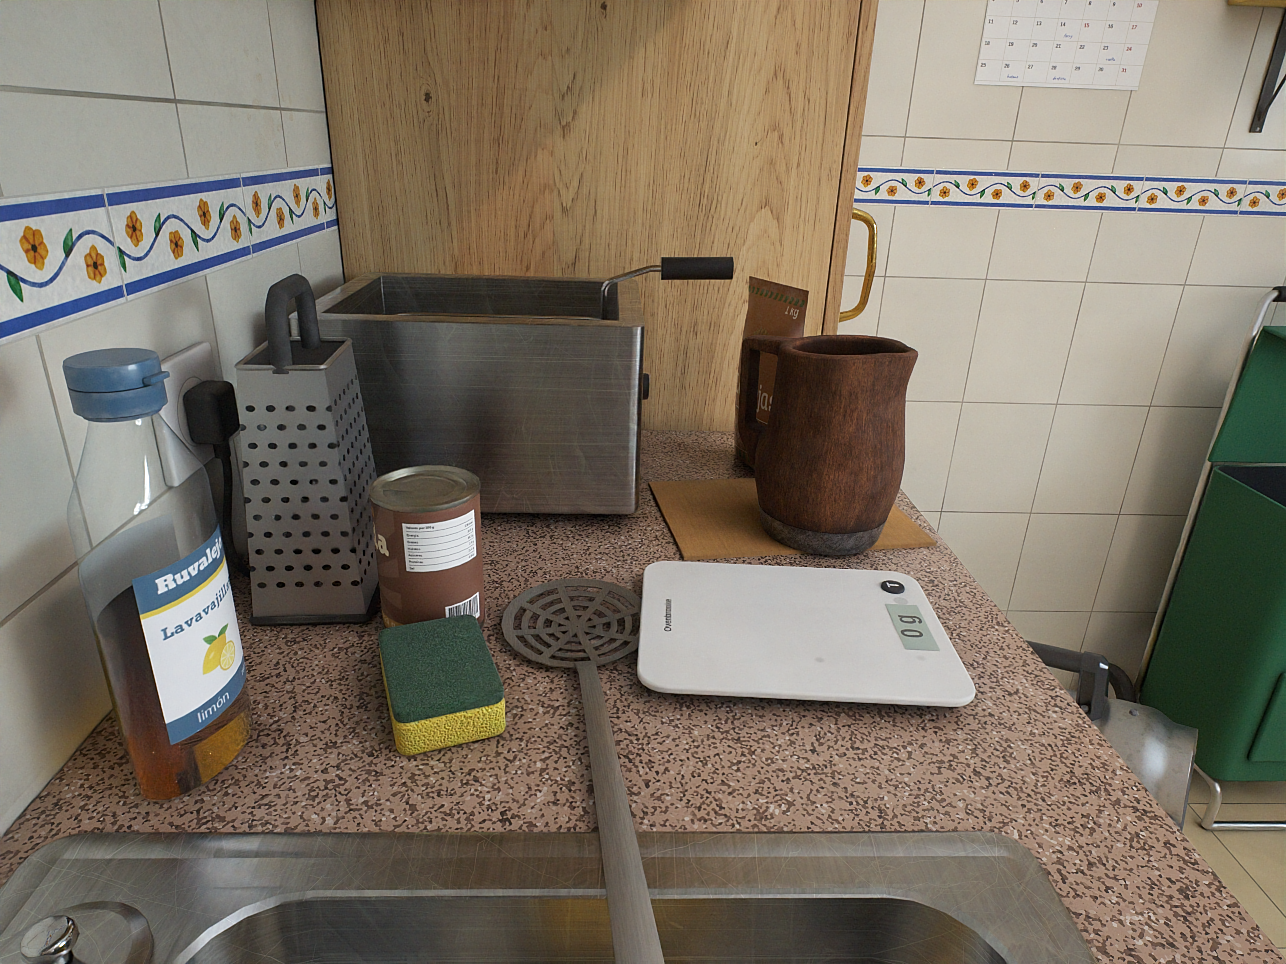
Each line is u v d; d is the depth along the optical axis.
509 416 0.725
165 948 0.364
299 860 0.410
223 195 0.654
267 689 0.537
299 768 0.472
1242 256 1.614
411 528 0.547
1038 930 0.387
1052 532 1.841
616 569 0.699
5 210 0.418
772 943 0.412
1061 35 1.451
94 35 0.487
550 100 0.885
